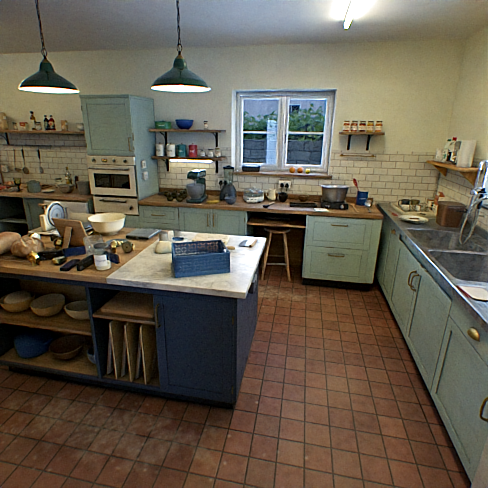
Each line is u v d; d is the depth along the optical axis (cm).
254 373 247.3
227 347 193.4
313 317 321.8
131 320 202.0
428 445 193.1
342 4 245.6
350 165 388.5
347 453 187.5
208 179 427.3
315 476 174.9
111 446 189.4
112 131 370.8
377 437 197.6
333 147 386.1
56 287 247.2
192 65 388.9
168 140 422.0
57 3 250.0
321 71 364.7
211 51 380.3
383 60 350.3
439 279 217.2
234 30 314.5
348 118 373.7
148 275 195.1
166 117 413.5
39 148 460.5
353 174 390.9
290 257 436.6
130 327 212.0
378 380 242.4
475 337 163.2
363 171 387.7
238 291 177.7
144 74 402.8
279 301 350.5
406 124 364.3
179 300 190.0
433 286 221.1
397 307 297.8
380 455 186.7
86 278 194.6
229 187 392.6
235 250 236.8
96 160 381.9
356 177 391.2
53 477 172.3
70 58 414.6
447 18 273.5
